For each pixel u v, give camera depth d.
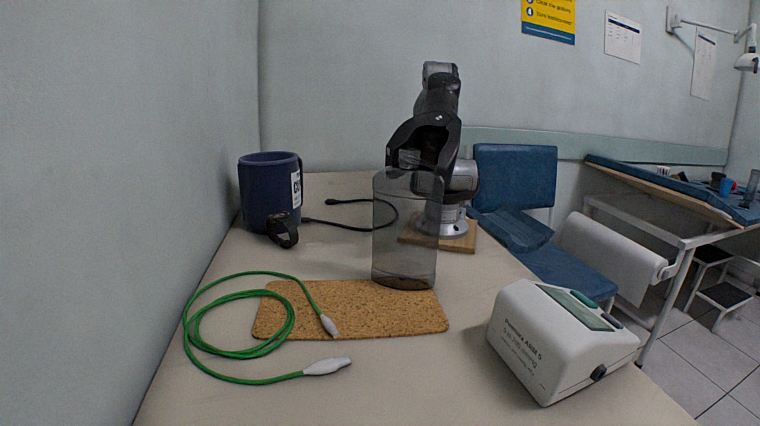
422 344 0.328
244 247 0.540
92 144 0.196
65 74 0.157
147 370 0.244
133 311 0.241
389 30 0.991
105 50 0.200
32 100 0.130
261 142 1.033
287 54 0.959
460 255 0.530
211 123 0.516
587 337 0.219
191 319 0.329
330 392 0.263
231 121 0.654
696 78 1.305
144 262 0.275
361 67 1.017
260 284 0.433
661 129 1.357
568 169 1.297
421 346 0.325
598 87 1.200
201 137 0.466
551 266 0.999
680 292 1.465
